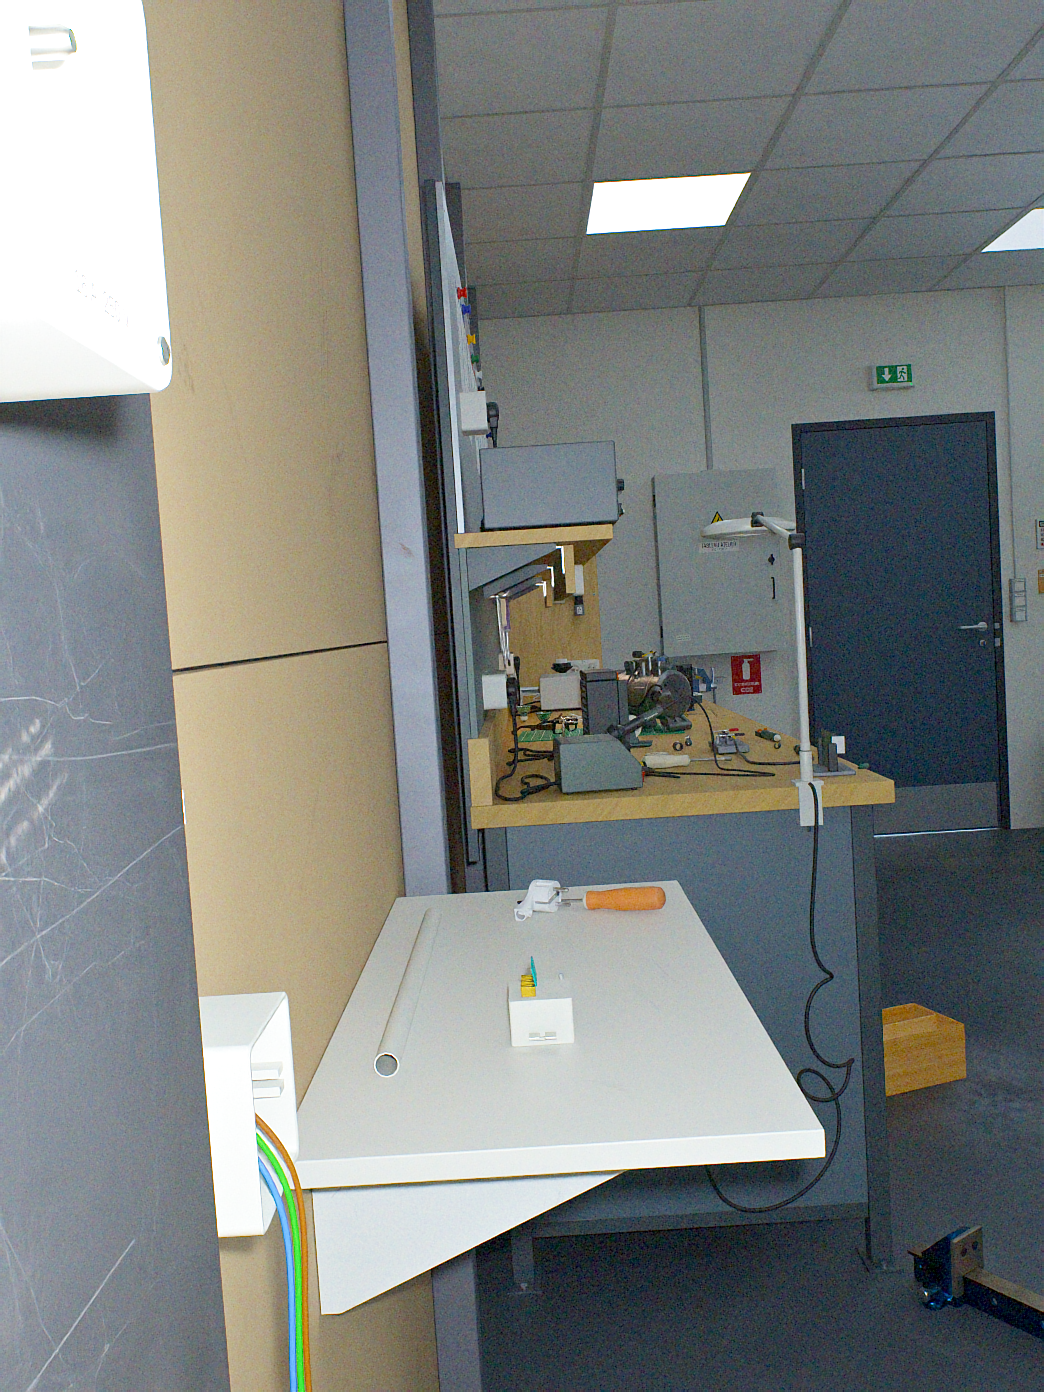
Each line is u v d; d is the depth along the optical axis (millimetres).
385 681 1563
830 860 2152
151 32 662
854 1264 2204
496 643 3862
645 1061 912
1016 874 5158
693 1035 961
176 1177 338
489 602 3352
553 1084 878
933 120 3832
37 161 157
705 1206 2192
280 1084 569
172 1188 334
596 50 3219
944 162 4214
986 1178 2497
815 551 6066
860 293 5944
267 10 1018
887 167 4229
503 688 2461
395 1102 863
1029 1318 1962
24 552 261
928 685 6108
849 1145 2184
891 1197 2443
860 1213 2193
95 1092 282
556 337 5997
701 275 5447
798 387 6012
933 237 5090
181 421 674
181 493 665
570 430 6025
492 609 3628
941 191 4516
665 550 5913
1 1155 232
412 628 1603
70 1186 264
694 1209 2192
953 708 6115
